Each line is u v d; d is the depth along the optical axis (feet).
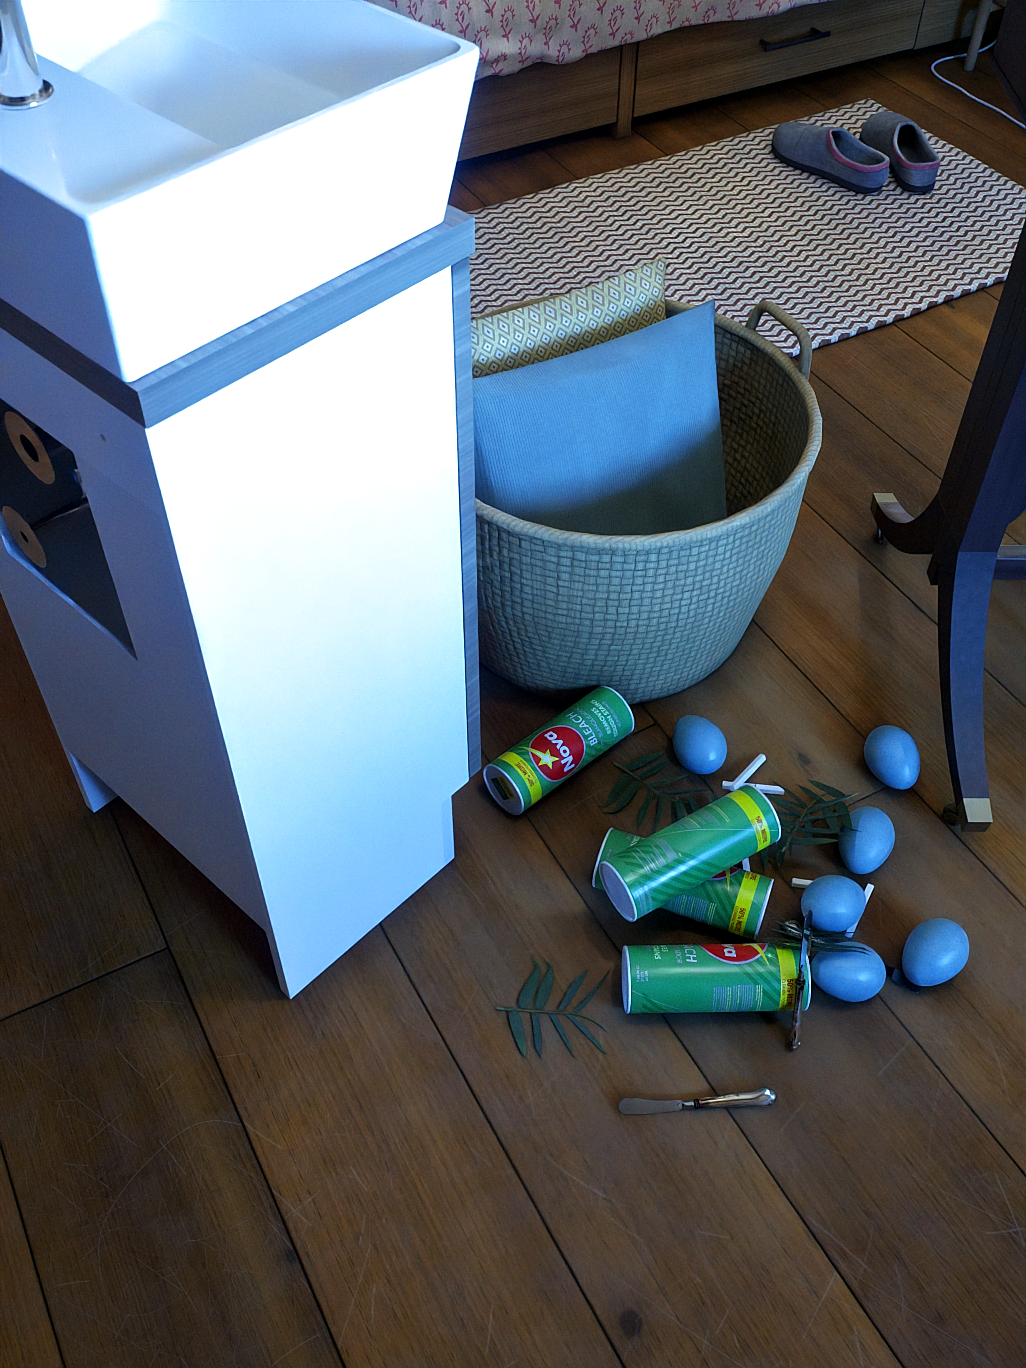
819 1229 3.771
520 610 4.667
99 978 4.310
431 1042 4.161
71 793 4.828
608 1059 4.125
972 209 7.807
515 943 4.407
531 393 4.689
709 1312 3.617
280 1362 3.525
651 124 8.598
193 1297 3.637
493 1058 4.125
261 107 2.963
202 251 2.441
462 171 8.141
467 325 3.135
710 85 8.526
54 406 2.806
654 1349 3.552
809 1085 4.069
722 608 4.717
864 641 5.382
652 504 5.042
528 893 4.542
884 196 7.911
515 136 8.060
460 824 4.741
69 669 3.905
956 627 4.673
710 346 4.980
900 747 4.753
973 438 4.436
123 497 2.820
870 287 7.198
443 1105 4.019
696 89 8.493
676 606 4.582
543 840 4.699
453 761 4.245
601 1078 4.081
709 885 4.323
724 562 4.506
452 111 2.736
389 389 3.029
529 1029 4.193
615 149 8.353
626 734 4.927
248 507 2.877
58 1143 3.932
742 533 4.445
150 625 3.164
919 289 7.168
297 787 3.622
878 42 8.980
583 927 4.451
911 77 9.115
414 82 2.610
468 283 3.057
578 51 7.688
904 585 5.611
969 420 4.475
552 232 7.597
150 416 2.522
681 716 5.099
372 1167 3.887
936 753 4.979
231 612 3.020
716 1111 4.010
